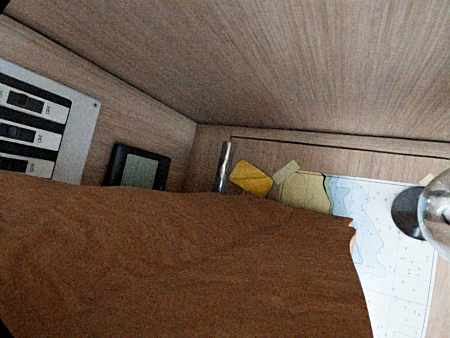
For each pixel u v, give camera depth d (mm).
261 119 356
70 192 113
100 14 173
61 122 231
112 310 51
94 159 287
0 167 183
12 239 67
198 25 164
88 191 127
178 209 149
